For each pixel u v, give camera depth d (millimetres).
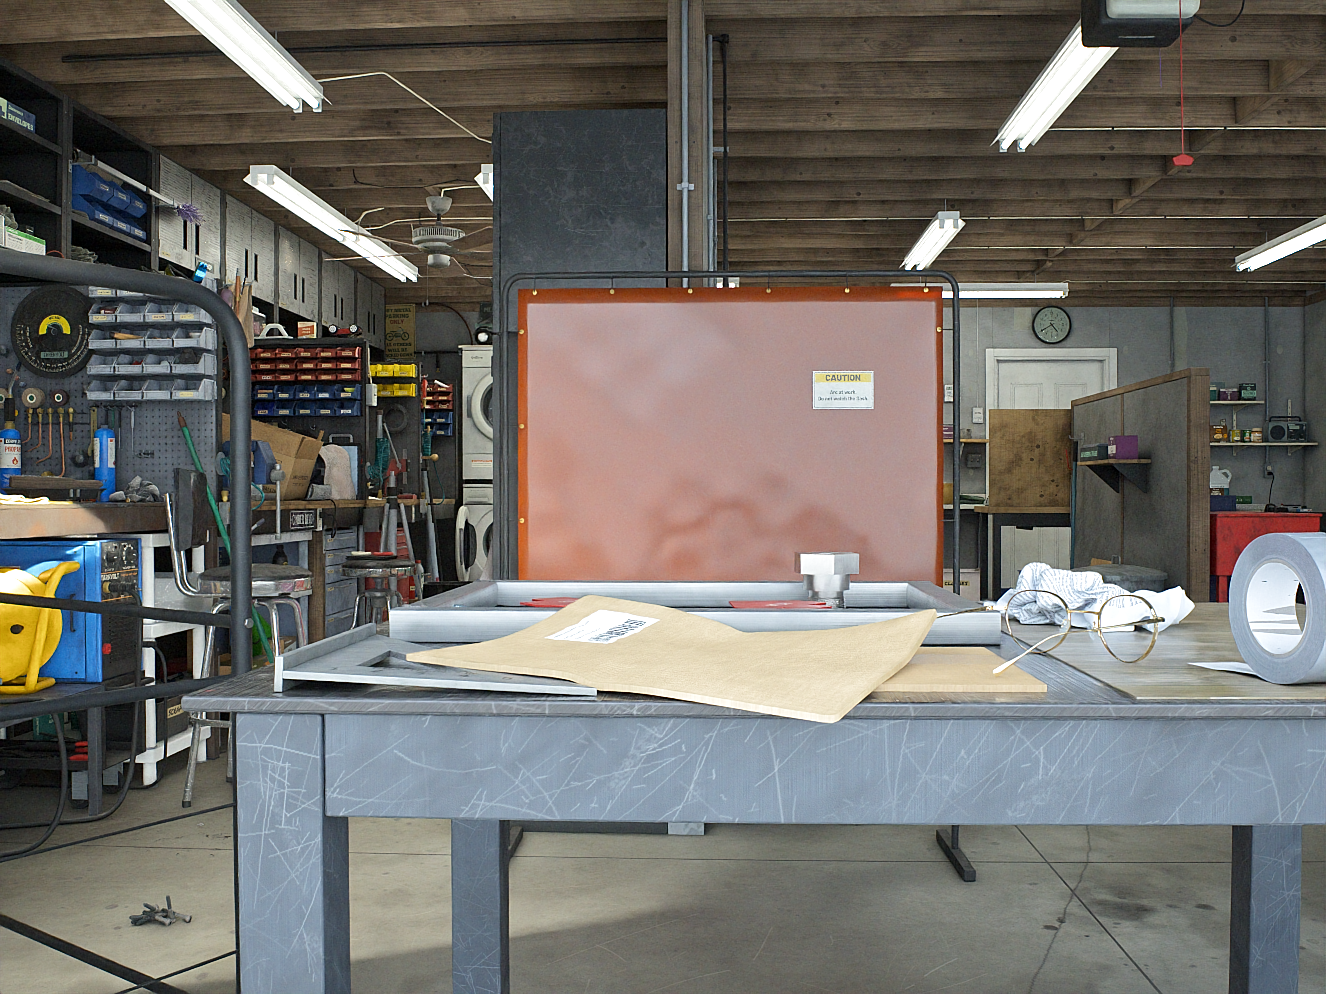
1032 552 9376
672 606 1185
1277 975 1136
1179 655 808
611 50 4231
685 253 3349
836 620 882
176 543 3637
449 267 6600
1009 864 3085
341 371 6118
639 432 3152
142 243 5056
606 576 3158
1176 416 5498
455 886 1178
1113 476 6312
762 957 2470
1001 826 3443
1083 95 4560
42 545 3702
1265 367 9199
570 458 3164
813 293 3136
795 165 5814
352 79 4693
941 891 2878
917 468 3127
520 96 4658
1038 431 7249
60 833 3348
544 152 3389
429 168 5910
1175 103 4921
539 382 3166
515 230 3395
